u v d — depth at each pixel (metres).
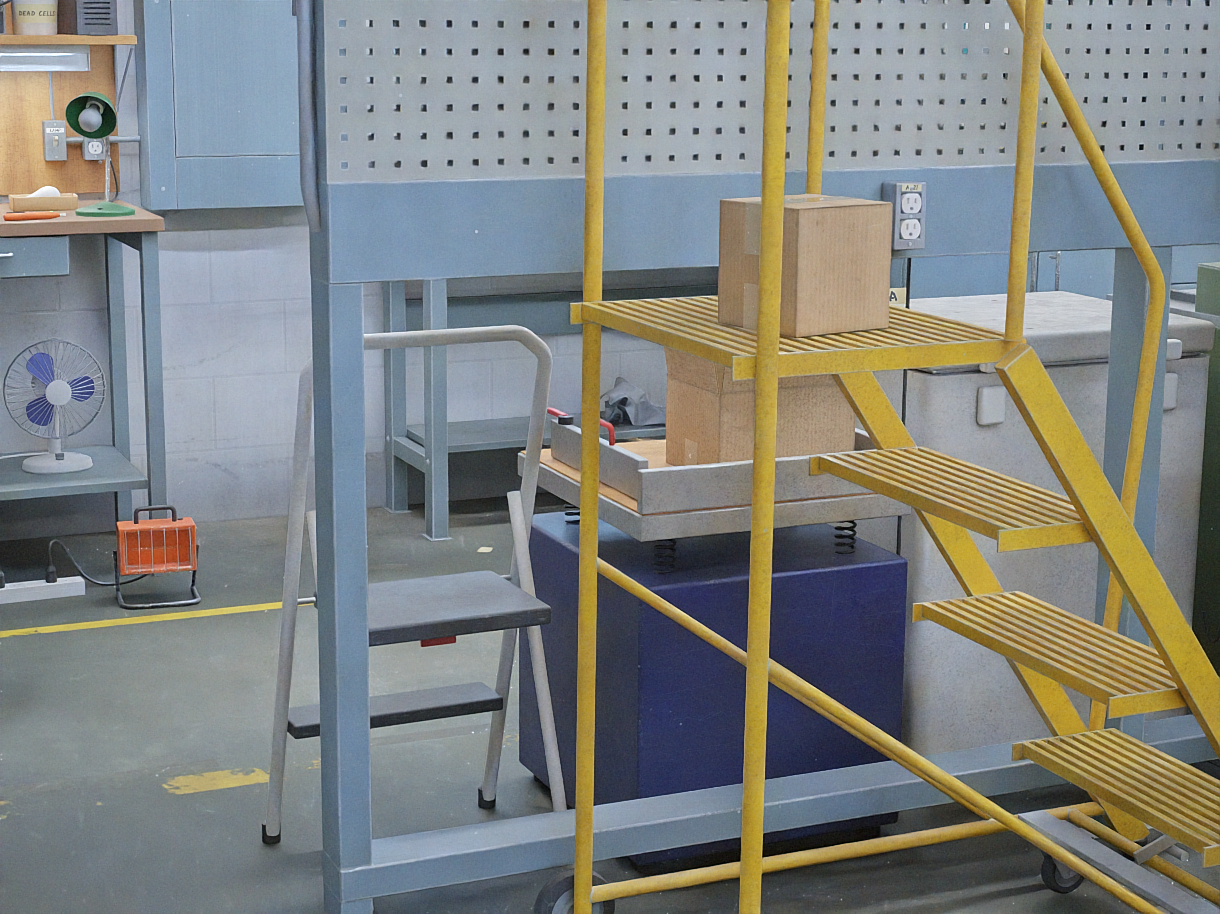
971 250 3.362
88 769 4.017
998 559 3.839
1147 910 2.960
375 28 2.910
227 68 5.596
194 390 5.854
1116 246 3.472
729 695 3.524
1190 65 3.465
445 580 3.552
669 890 3.487
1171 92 3.460
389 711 3.619
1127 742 3.483
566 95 3.040
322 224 2.960
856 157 3.249
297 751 4.123
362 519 3.039
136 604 5.124
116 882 3.502
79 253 5.660
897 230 3.247
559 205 3.066
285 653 3.494
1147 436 3.575
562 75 3.032
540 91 3.023
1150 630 2.874
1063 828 3.421
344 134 2.924
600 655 3.591
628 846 3.313
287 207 5.863
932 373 3.743
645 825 3.319
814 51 3.104
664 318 2.881
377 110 2.933
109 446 5.739
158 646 4.790
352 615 3.061
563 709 3.764
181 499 5.897
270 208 5.844
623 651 3.500
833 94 3.212
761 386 2.559
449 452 5.825
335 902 3.163
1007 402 3.783
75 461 5.432
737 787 3.473
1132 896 2.946
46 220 5.104
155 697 4.437
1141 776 3.309
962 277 6.052
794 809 3.425
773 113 2.495
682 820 3.344
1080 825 3.522
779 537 3.752
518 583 3.629
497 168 3.019
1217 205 3.539
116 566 5.142
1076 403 3.844
